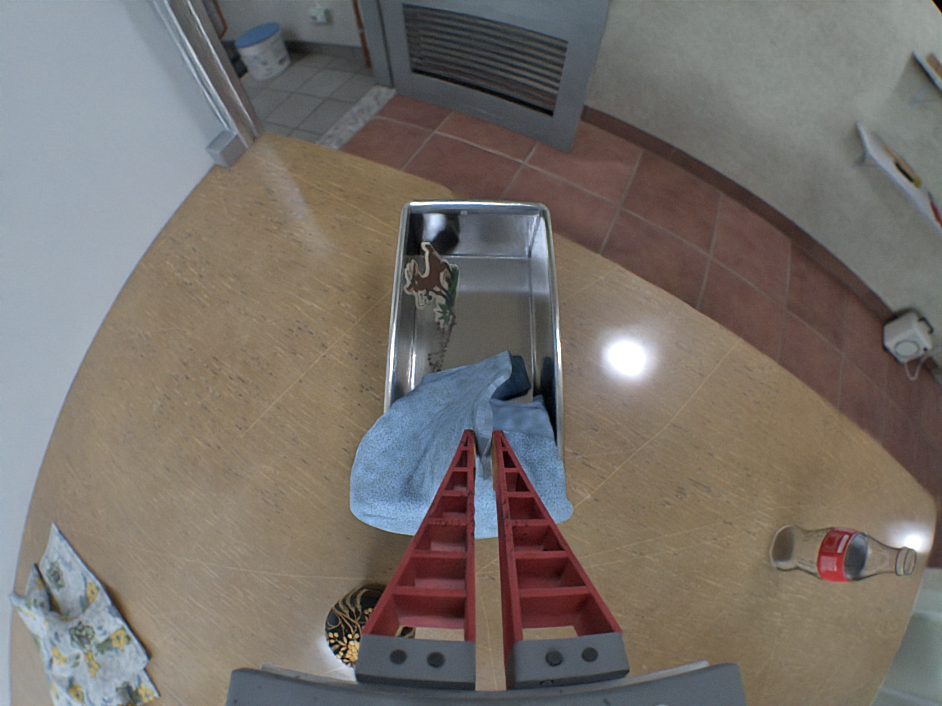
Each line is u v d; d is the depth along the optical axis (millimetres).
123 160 312
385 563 318
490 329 372
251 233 412
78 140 240
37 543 305
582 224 1362
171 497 332
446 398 289
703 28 834
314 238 406
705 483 329
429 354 342
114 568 306
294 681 68
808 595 284
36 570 286
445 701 68
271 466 341
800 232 1297
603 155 1463
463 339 370
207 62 307
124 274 396
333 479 338
